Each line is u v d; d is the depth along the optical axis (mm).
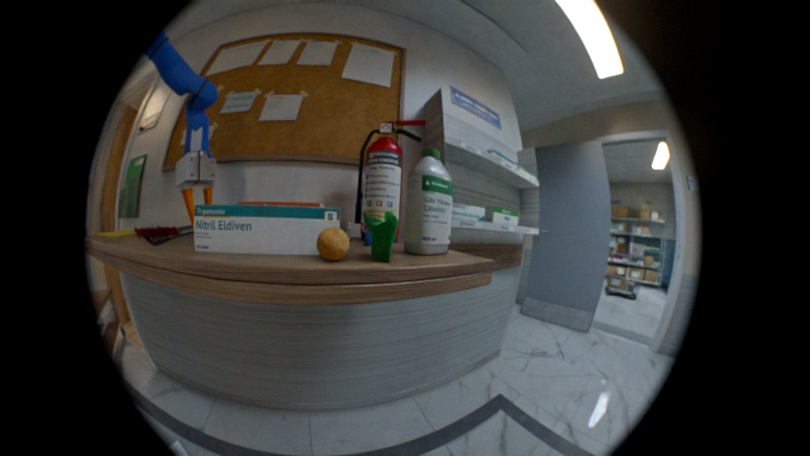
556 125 1279
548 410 361
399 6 448
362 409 620
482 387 737
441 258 254
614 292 1374
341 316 583
